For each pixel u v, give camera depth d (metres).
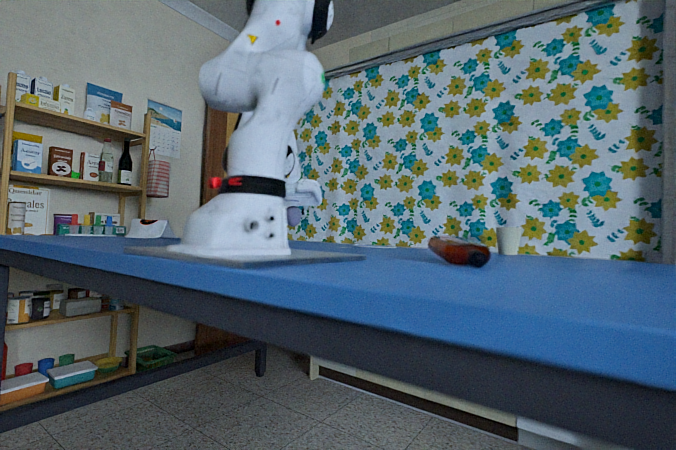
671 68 1.172
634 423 0.233
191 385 1.985
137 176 2.240
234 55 0.667
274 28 0.698
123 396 1.824
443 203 1.629
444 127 1.643
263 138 0.643
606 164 1.294
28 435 1.459
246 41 0.684
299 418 1.683
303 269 0.498
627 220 1.252
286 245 0.658
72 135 1.952
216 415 1.678
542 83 1.424
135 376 1.546
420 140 1.700
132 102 2.208
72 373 1.721
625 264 1.010
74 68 1.955
